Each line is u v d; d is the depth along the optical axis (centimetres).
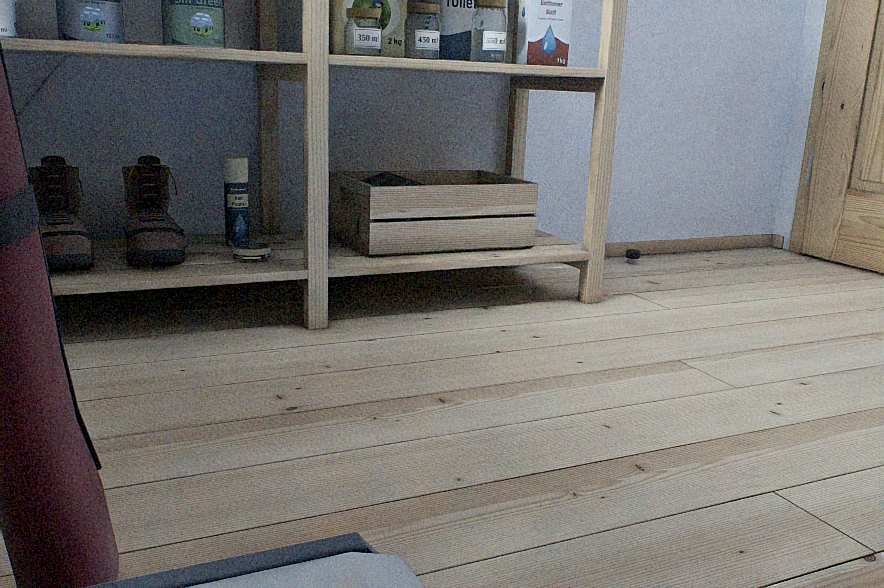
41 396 56.9
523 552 85.7
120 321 158.8
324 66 146.7
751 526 92.7
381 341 153.0
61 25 138.5
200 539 85.7
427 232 171.6
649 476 103.7
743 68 242.2
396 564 33.6
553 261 178.8
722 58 238.0
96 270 149.0
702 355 152.3
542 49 173.9
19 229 54.2
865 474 106.6
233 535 86.7
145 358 138.9
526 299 187.1
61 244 141.8
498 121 212.3
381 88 196.7
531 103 215.1
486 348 151.3
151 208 161.0
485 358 145.8
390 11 176.1
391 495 96.4
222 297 178.7
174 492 95.1
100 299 173.5
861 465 109.2
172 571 31.6
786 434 118.2
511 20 206.6
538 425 117.9
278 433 111.9
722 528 92.0
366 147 198.9
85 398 121.1
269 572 31.8
